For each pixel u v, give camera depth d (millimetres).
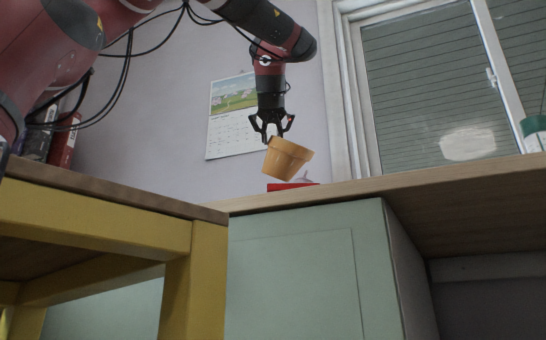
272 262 831
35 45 503
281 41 1103
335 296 761
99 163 1962
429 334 981
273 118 1332
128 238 353
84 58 604
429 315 1070
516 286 1176
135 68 2188
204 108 1893
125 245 357
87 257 518
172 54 2138
